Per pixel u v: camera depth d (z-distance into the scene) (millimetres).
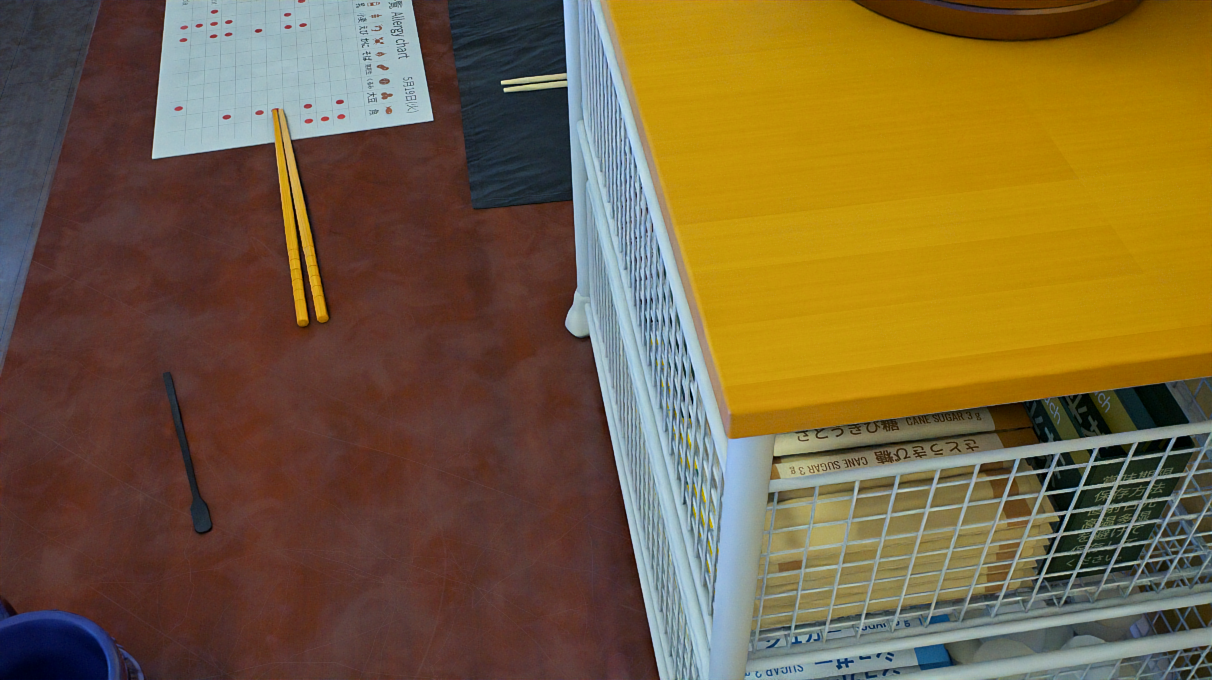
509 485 679
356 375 740
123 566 647
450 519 664
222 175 882
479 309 779
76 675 535
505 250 818
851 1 410
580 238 711
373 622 620
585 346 753
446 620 620
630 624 616
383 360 749
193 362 751
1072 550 418
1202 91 369
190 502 676
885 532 373
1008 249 321
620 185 532
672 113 367
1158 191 336
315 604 628
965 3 382
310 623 620
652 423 500
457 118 926
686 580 448
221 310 783
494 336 761
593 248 688
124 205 861
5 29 2929
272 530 661
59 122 2653
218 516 669
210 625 621
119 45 1009
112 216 852
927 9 389
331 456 696
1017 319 303
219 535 660
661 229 424
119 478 689
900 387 288
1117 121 360
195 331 770
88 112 942
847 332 301
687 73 382
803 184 342
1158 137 354
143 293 796
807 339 300
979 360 293
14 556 653
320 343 760
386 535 657
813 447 411
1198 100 366
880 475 349
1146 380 299
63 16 2965
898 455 406
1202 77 374
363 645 611
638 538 622
